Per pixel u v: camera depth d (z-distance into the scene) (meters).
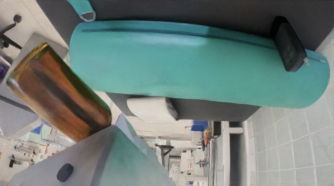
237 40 0.248
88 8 0.244
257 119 0.855
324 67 0.241
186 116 0.718
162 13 0.259
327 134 0.318
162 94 0.335
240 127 1.140
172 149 3.388
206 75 0.270
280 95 0.281
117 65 0.268
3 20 0.817
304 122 0.437
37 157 4.583
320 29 0.211
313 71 0.243
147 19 0.273
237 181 1.029
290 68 0.194
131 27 0.258
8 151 3.389
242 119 0.705
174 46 0.252
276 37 0.227
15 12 0.772
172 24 0.261
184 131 3.168
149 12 0.258
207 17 0.256
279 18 0.209
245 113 0.631
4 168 3.125
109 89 0.330
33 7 0.760
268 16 0.226
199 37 0.251
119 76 0.284
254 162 0.731
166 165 3.525
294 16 0.208
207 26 0.266
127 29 0.254
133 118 2.691
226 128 1.099
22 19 0.839
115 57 0.261
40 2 0.225
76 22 0.279
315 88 0.255
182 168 5.671
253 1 0.209
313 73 0.243
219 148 1.342
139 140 0.069
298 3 0.184
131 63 0.265
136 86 0.306
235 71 0.259
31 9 0.772
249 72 0.257
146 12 0.258
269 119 0.710
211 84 0.284
